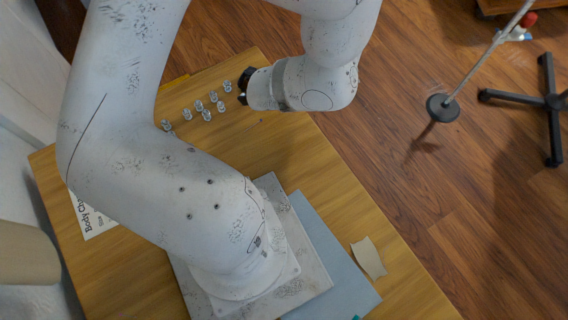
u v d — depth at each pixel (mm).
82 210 522
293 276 472
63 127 242
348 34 339
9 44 940
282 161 557
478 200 1414
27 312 406
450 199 1415
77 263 492
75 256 496
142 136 252
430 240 1348
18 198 521
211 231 225
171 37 276
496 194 1424
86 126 240
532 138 1528
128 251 499
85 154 240
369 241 505
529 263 1315
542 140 1524
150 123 278
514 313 1246
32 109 841
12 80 821
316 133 577
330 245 504
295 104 468
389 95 1614
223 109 589
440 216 1386
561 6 1844
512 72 1670
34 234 244
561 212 1395
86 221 515
